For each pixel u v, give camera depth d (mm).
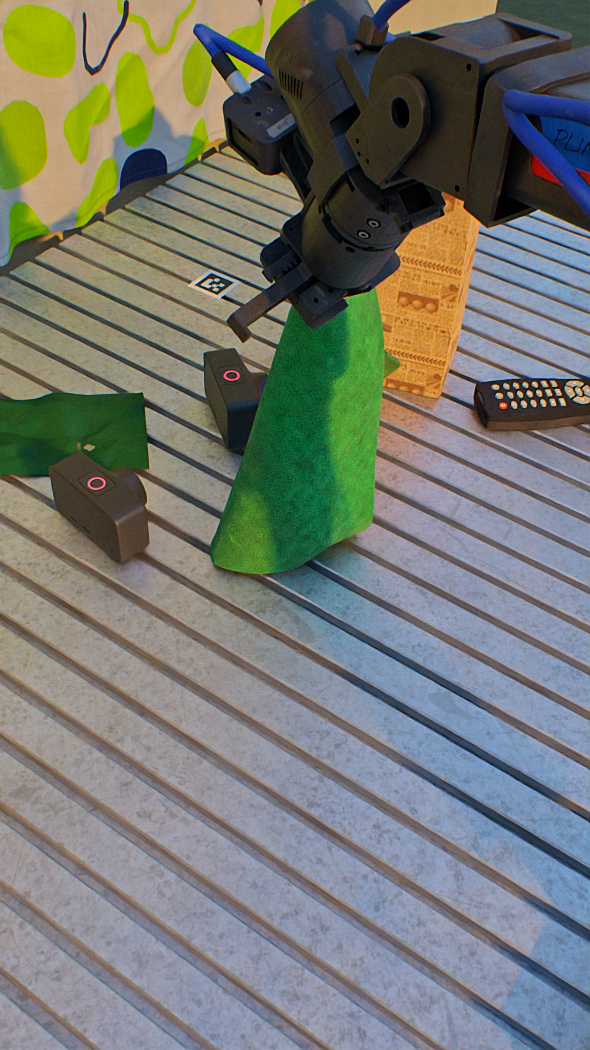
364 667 780
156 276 1146
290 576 841
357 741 733
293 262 615
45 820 678
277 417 760
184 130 1301
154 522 891
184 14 1205
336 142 502
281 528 809
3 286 1116
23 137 1108
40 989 602
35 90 1082
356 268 580
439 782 722
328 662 787
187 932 631
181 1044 586
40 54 1060
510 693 770
